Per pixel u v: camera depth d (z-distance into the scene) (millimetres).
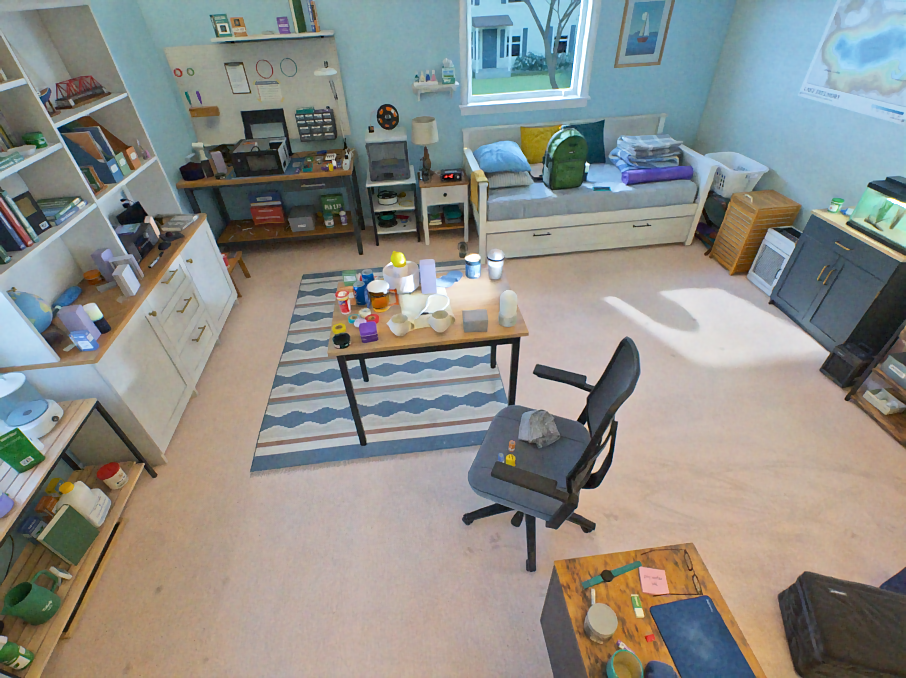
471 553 2045
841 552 1980
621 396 1340
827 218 2845
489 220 3858
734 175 3650
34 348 1926
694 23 3958
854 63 2920
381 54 3847
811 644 1591
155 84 3590
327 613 1876
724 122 4175
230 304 3528
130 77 3260
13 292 1936
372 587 1949
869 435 2455
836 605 1595
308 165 3760
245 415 2762
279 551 2090
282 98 3952
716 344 3091
